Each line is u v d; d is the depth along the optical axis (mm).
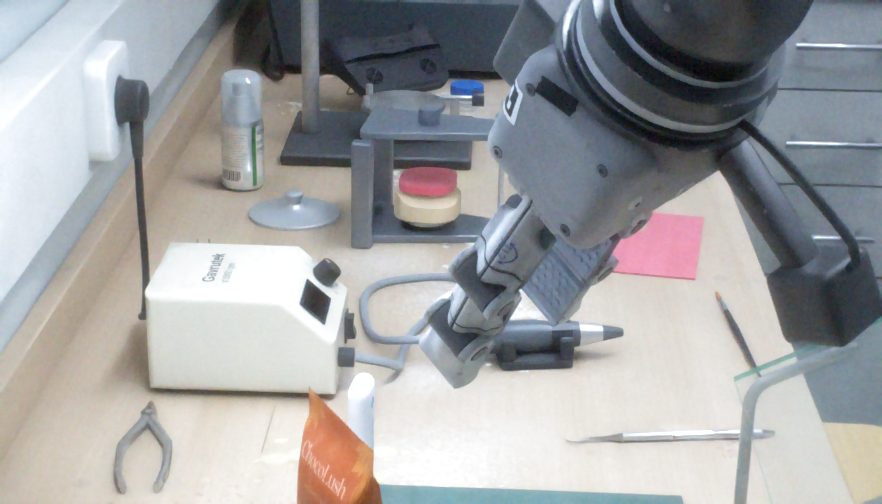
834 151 2607
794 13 471
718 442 1238
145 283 1388
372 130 1576
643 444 1232
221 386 1283
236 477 1173
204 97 1979
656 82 483
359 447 802
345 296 1352
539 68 505
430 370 1343
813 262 505
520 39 538
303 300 1277
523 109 515
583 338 1356
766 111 2587
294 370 1276
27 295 1313
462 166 1814
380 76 2001
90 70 1278
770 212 506
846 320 498
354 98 2074
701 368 1358
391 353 1372
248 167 1727
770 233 507
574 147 504
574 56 503
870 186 2631
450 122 1606
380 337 1368
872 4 2522
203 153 1855
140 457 1198
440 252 1588
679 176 530
